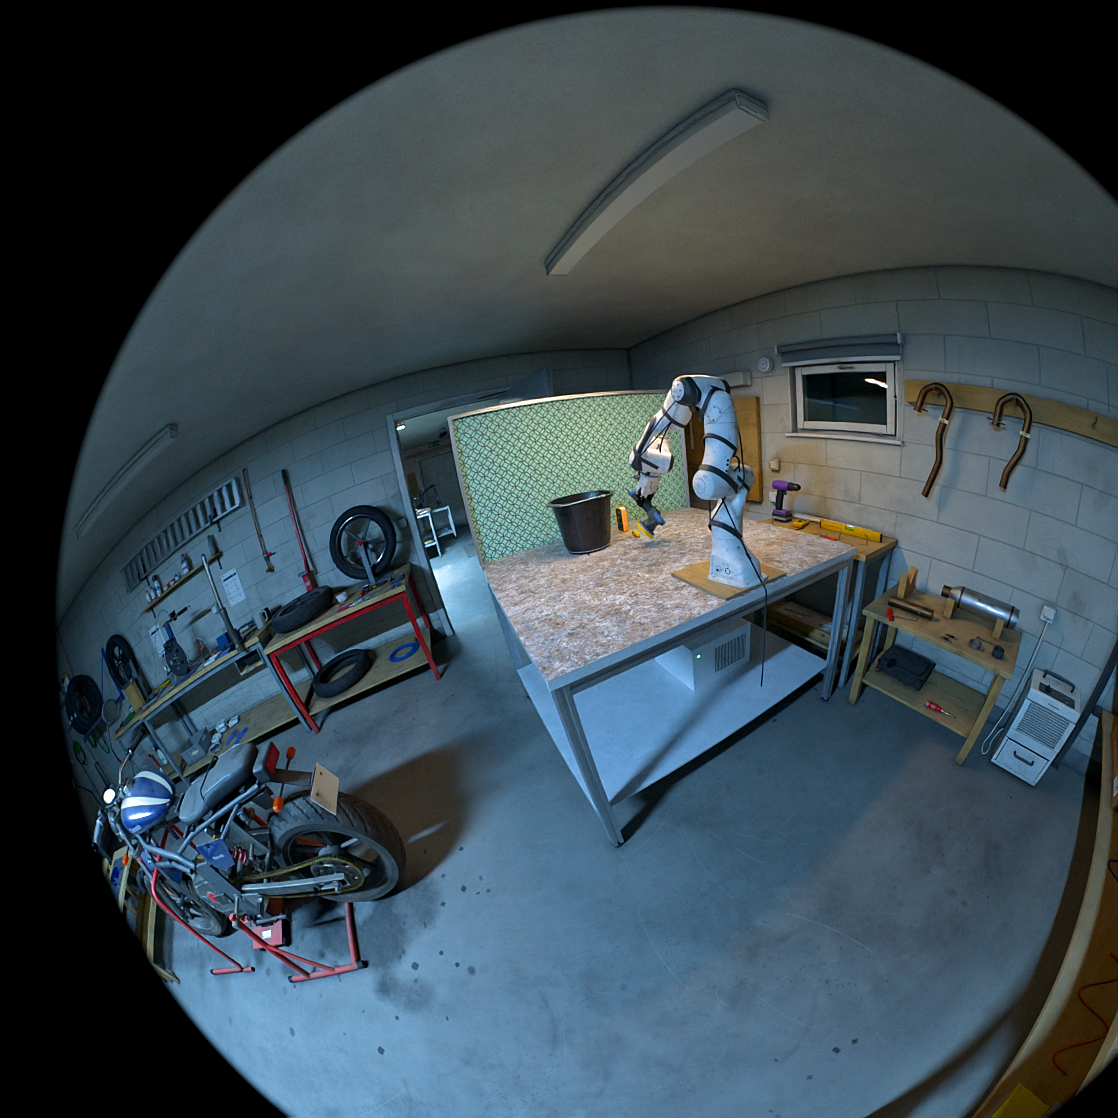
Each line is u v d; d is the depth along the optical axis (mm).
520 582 1494
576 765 1451
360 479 2134
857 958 800
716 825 1391
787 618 2317
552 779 1664
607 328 2296
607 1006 761
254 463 1415
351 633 2487
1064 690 1015
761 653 2042
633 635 1020
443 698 2278
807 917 984
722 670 1877
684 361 2548
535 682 1987
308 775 776
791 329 1716
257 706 1909
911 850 1106
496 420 1574
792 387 1957
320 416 1689
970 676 1633
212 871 344
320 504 1972
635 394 1942
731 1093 458
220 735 1473
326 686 1976
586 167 474
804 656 1972
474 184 411
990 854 951
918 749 1544
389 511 2394
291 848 701
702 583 1256
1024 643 1301
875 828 1241
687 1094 468
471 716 2103
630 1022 711
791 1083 455
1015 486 1117
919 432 1432
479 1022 639
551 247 953
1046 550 1079
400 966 749
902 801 1318
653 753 1485
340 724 2022
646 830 1399
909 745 1580
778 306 1687
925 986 617
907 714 1766
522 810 1501
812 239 938
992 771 1294
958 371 1102
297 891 633
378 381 1869
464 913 1026
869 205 576
